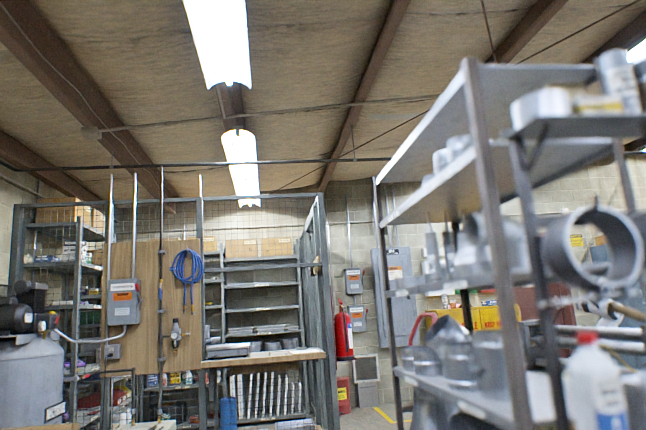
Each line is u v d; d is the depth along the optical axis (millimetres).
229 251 5370
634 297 5816
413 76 3440
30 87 2708
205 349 3526
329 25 2658
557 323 6257
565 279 996
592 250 6326
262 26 2588
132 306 3254
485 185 1203
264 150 4516
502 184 1684
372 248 5857
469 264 1434
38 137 3429
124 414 4484
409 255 5896
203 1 2012
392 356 2241
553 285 6372
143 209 5761
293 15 2473
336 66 3102
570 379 941
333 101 3678
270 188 5839
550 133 1088
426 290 1699
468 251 1458
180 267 3462
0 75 2542
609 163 6728
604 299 948
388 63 3243
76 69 2726
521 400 1090
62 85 2604
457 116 1622
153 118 3451
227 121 3372
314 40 2761
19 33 2144
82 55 2559
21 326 2564
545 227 1055
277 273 5788
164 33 2457
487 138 1234
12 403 2447
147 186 4544
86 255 3883
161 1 2200
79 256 3507
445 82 3614
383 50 2750
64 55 2575
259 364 3404
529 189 1067
